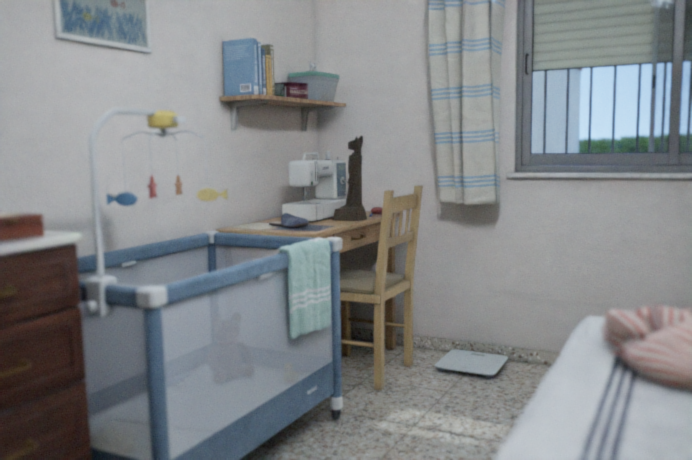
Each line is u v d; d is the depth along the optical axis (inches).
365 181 142.37
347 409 109.00
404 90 135.79
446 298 137.14
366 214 134.89
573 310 125.66
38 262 62.84
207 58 112.22
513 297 130.65
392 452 93.47
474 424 102.33
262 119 127.32
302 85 124.50
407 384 119.91
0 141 79.30
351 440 97.51
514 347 131.43
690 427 45.46
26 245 61.35
